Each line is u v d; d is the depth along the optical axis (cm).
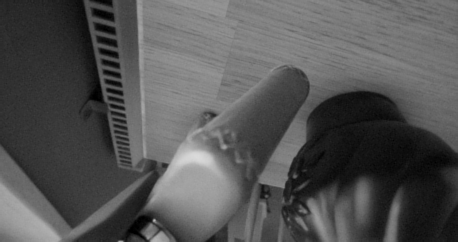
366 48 21.4
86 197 59.6
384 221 15.5
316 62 23.0
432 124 27.3
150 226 8.0
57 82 37.6
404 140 17.5
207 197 6.8
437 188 15.0
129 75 44.6
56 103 38.6
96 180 63.6
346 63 22.7
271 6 19.6
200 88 27.0
